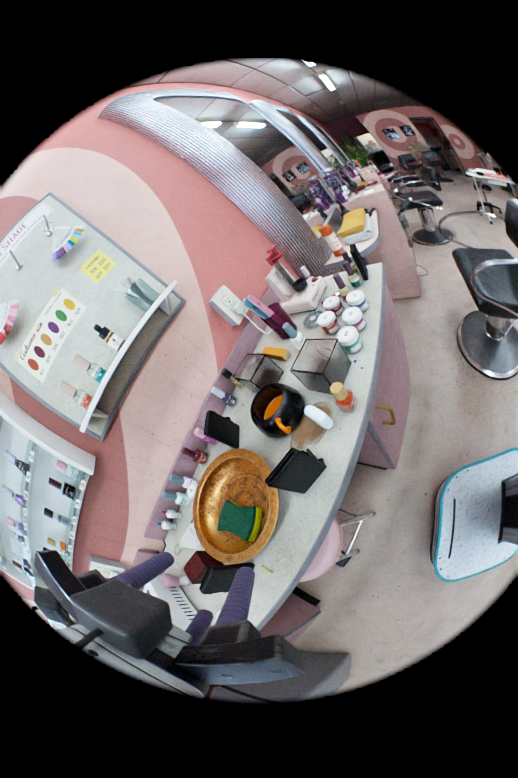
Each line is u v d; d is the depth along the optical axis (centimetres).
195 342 55.5
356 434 30.2
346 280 54.0
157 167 36.2
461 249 51.5
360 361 37.1
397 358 57.5
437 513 45.6
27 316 22.0
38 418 26.3
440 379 86.6
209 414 44.8
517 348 43.3
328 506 26.4
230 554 26.2
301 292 58.3
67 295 29.3
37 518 18.9
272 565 24.8
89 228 28.6
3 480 13.4
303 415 39.9
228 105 30.9
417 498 66.4
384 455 59.1
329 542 40.6
